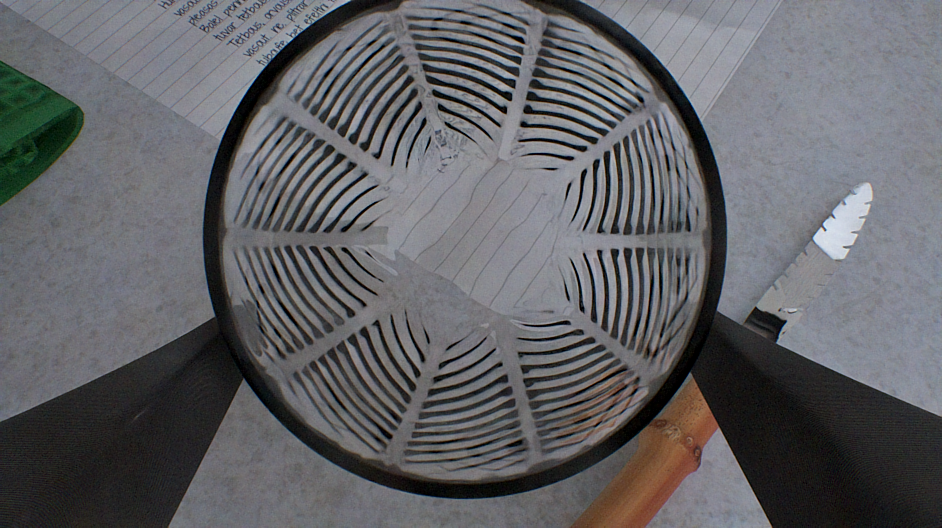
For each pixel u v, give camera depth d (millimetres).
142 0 319
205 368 111
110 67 301
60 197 271
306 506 221
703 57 311
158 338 245
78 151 281
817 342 250
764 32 319
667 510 223
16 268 257
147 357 107
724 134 292
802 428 88
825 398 92
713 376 118
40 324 247
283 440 230
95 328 247
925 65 312
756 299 258
